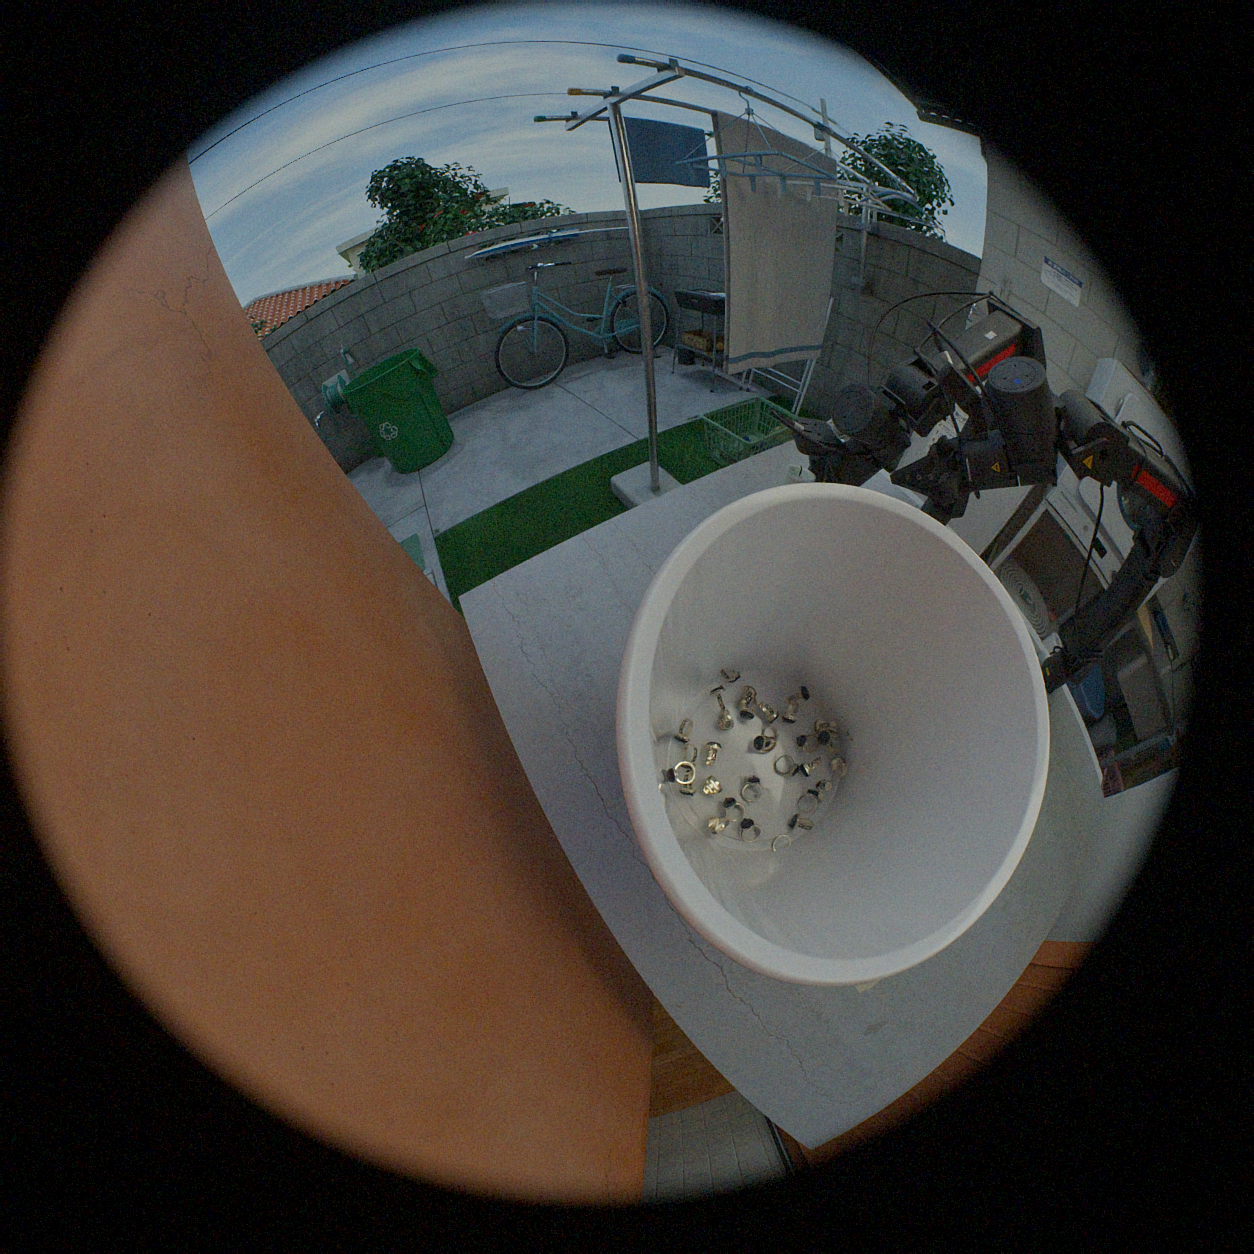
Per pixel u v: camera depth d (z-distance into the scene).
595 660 0.430
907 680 0.219
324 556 0.356
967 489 0.204
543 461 1.976
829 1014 0.128
